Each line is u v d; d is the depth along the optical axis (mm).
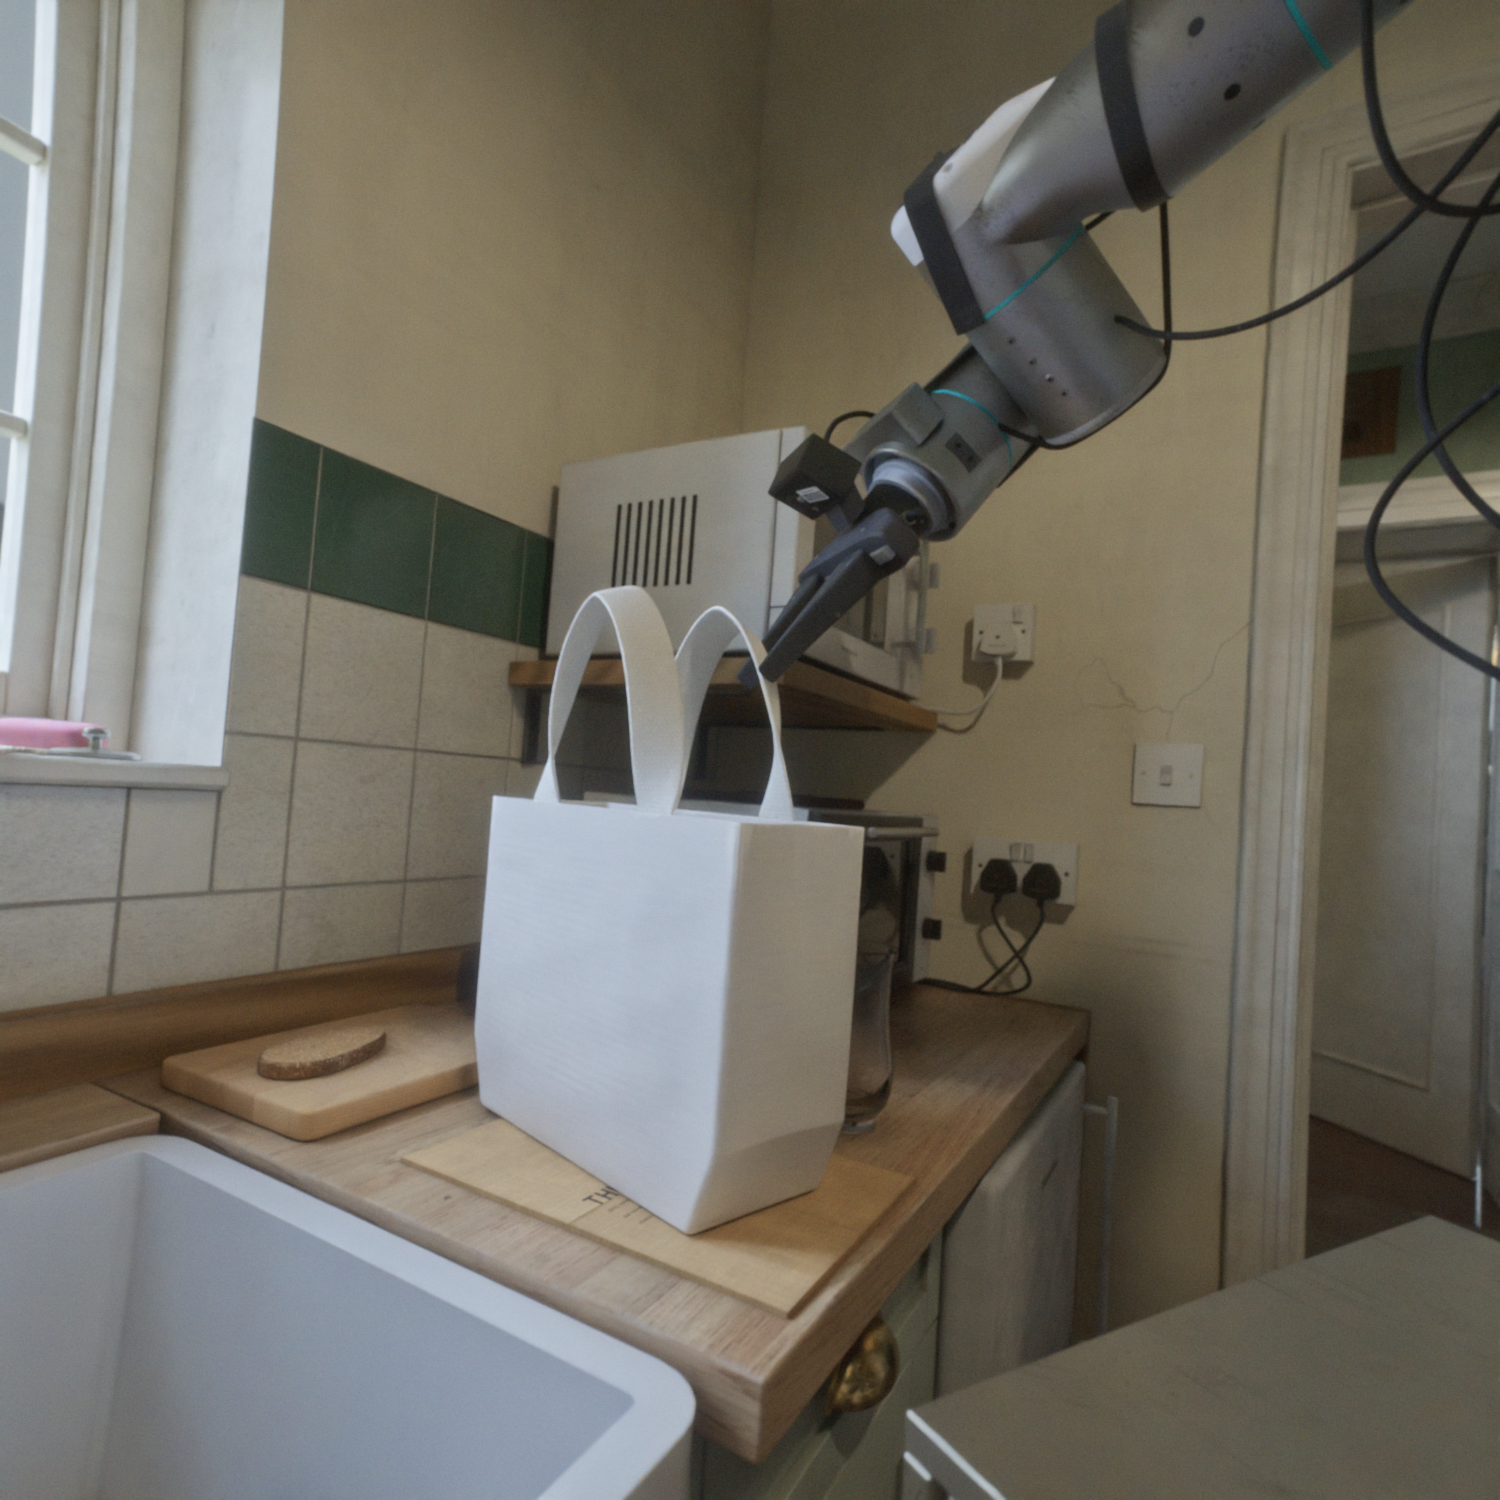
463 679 1094
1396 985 3477
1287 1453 359
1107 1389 386
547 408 1199
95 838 753
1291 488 1181
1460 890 3289
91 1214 611
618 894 603
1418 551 3297
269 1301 551
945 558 1425
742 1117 536
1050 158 559
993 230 596
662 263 1407
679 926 557
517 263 1140
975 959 1359
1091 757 1294
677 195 1434
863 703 1143
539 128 1164
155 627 919
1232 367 1235
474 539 1099
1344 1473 353
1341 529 3125
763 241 1640
